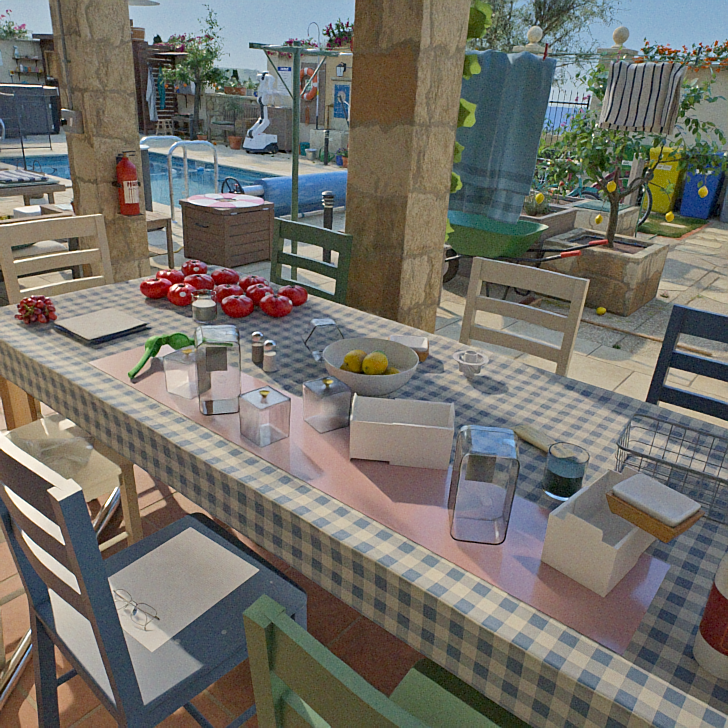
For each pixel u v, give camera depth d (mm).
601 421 1591
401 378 1559
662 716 832
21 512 1051
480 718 1148
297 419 1510
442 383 1742
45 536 1014
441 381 1754
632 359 3989
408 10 2123
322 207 7718
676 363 1889
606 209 6396
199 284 2272
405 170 2309
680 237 7616
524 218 5022
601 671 896
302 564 1211
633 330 4481
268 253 5596
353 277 2613
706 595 1049
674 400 1913
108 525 2263
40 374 1726
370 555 1078
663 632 971
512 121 3009
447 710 1159
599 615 994
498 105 3074
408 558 1088
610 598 1029
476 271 2254
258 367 1770
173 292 2153
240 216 5224
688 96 4104
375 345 1753
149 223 4949
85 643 1248
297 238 2641
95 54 3404
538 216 5259
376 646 1844
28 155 11118
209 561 1476
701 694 873
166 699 1164
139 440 1480
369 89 2307
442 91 2308
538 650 917
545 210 5385
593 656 921
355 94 2351
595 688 861
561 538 1058
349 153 2445
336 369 1555
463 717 1148
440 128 2368
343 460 1358
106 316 2005
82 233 2516
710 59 8653
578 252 4206
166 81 14084
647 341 4307
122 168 3612
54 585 1091
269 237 5543
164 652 1239
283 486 1259
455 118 2426
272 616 702
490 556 1105
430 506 1227
